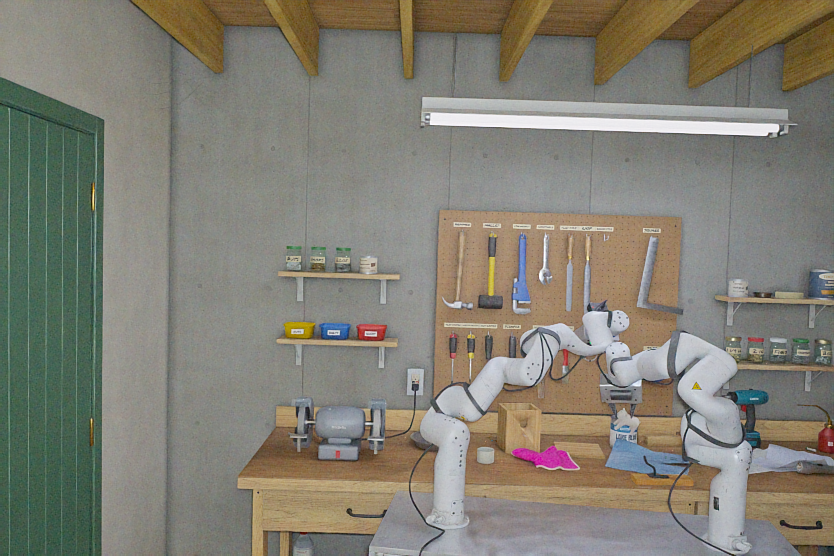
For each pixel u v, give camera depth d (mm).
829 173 2925
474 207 2927
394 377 2962
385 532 1959
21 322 1835
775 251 2940
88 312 2215
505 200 2926
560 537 1961
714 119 2220
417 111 2907
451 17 2701
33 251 1883
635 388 2232
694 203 2929
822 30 2622
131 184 2520
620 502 2352
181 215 2925
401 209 2927
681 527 2057
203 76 2897
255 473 2342
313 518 2352
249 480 2312
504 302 2921
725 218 2933
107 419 2378
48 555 2007
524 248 2866
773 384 2968
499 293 2919
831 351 2855
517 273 2916
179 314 2946
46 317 1961
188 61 2894
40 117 1907
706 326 2955
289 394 2964
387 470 2417
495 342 2930
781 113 2253
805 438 2959
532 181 2923
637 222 2906
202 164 2915
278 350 2955
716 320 2954
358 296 2944
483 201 2926
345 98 2903
